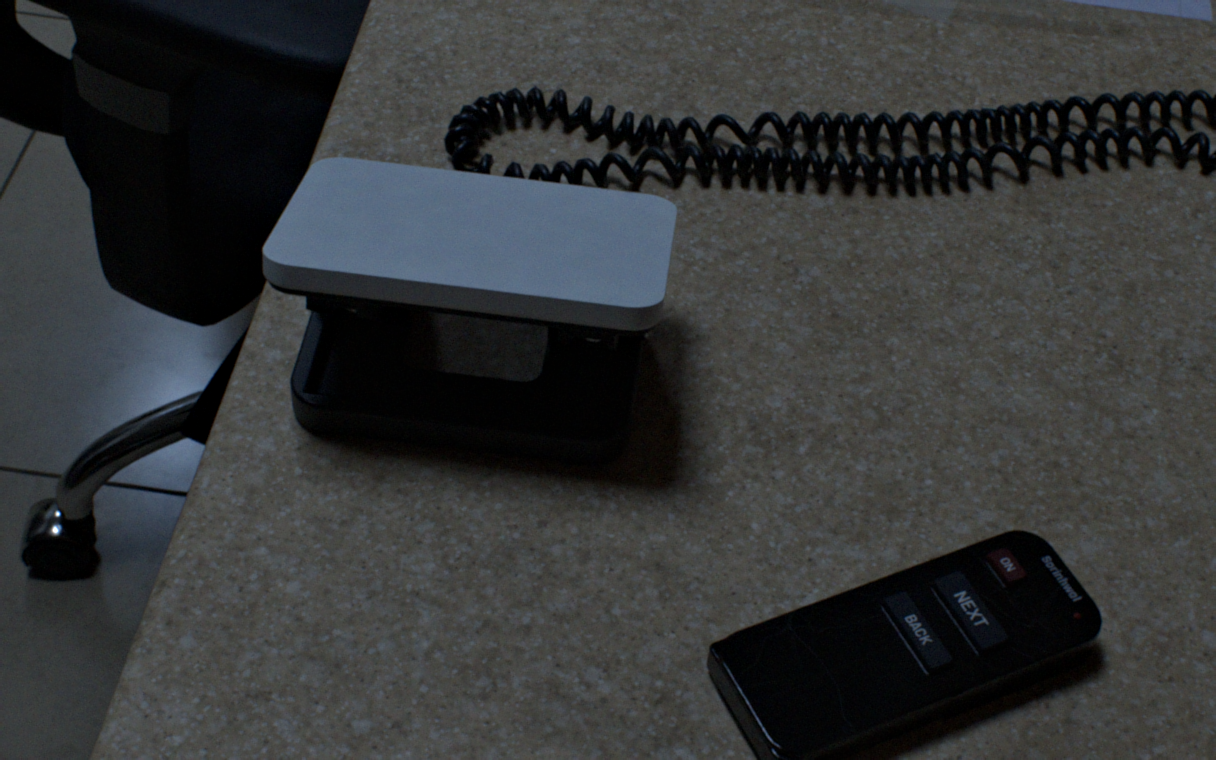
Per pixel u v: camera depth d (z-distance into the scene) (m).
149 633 0.579
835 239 0.718
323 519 0.612
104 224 1.098
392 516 0.615
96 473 1.461
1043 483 0.643
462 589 0.597
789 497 0.631
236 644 0.578
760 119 0.749
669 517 0.622
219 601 0.588
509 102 0.742
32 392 1.663
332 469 0.626
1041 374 0.677
